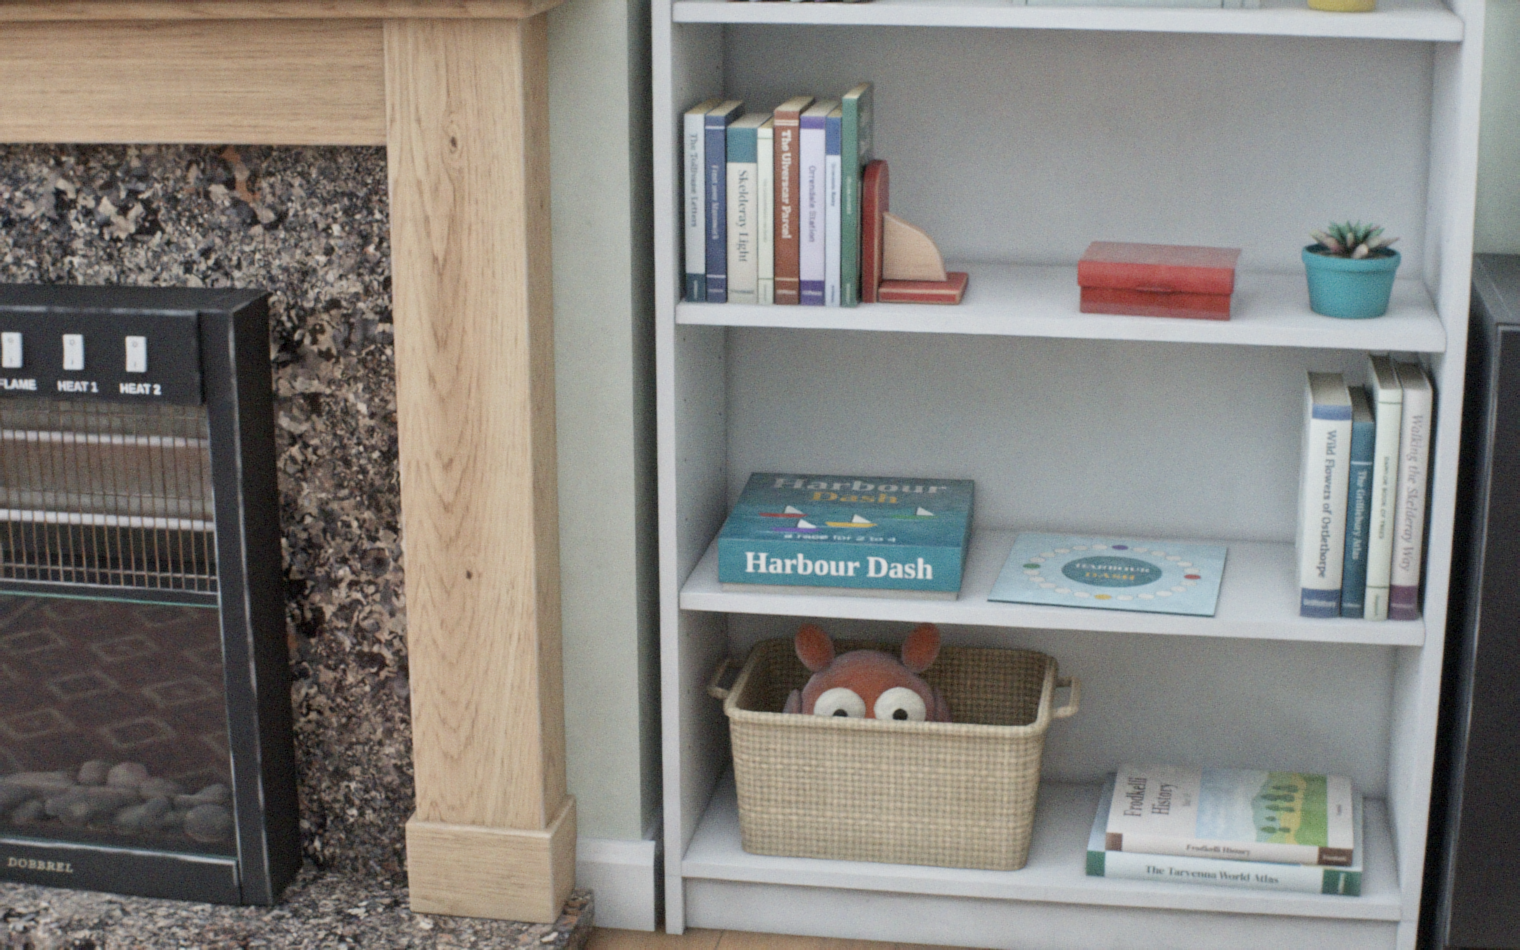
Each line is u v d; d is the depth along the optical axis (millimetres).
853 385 2747
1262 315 2423
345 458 2558
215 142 2428
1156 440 2703
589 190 2468
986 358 2712
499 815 2558
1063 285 2564
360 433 2547
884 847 2611
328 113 2399
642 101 2503
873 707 2627
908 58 2639
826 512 2618
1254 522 2708
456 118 2368
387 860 2676
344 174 2476
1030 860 2622
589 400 2527
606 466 2543
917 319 2431
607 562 2571
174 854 2606
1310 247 2453
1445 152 2410
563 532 2571
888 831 2604
